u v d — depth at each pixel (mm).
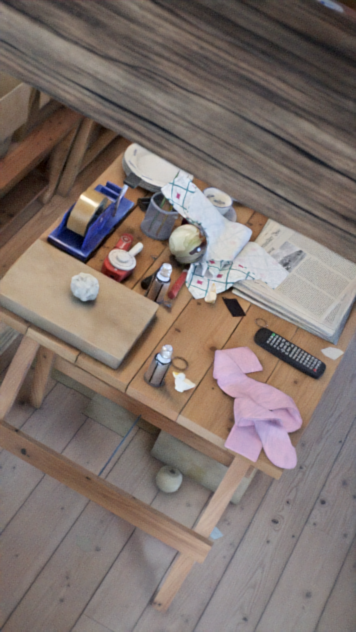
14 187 4437
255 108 1366
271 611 3573
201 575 3586
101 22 1384
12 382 3357
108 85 1420
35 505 3573
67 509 3601
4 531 3471
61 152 4447
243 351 3151
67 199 4655
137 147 3596
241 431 2942
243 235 3441
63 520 3567
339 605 3671
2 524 3486
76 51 1413
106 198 3221
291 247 3509
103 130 4878
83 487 3373
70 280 3090
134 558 3552
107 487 3352
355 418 4299
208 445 3608
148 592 3481
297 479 3994
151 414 3633
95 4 1376
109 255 3205
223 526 3749
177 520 3707
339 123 1336
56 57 1427
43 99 3940
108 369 2959
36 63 1442
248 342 3197
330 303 3381
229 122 1386
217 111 1386
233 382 3054
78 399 3934
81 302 3045
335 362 3254
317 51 1382
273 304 3314
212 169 1422
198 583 3562
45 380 3711
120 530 3609
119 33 1381
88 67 1419
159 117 1416
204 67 1363
